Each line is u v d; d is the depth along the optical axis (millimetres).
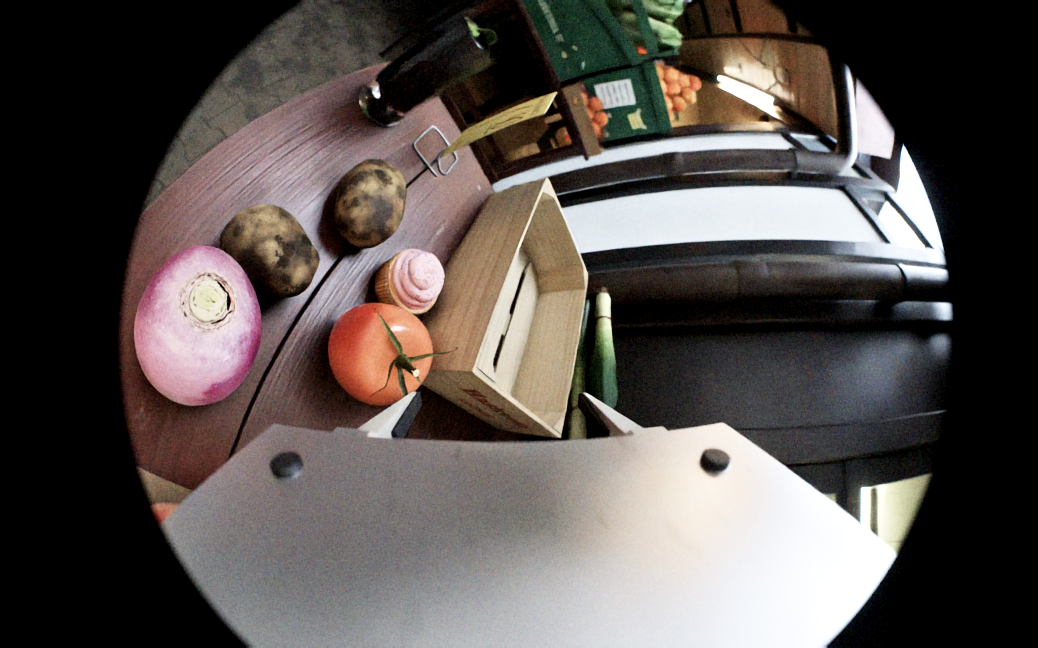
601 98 1134
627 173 913
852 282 346
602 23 653
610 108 1173
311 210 167
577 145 1282
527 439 493
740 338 535
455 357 226
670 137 1196
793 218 621
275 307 149
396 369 179
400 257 217
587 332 522
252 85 384
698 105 3744
